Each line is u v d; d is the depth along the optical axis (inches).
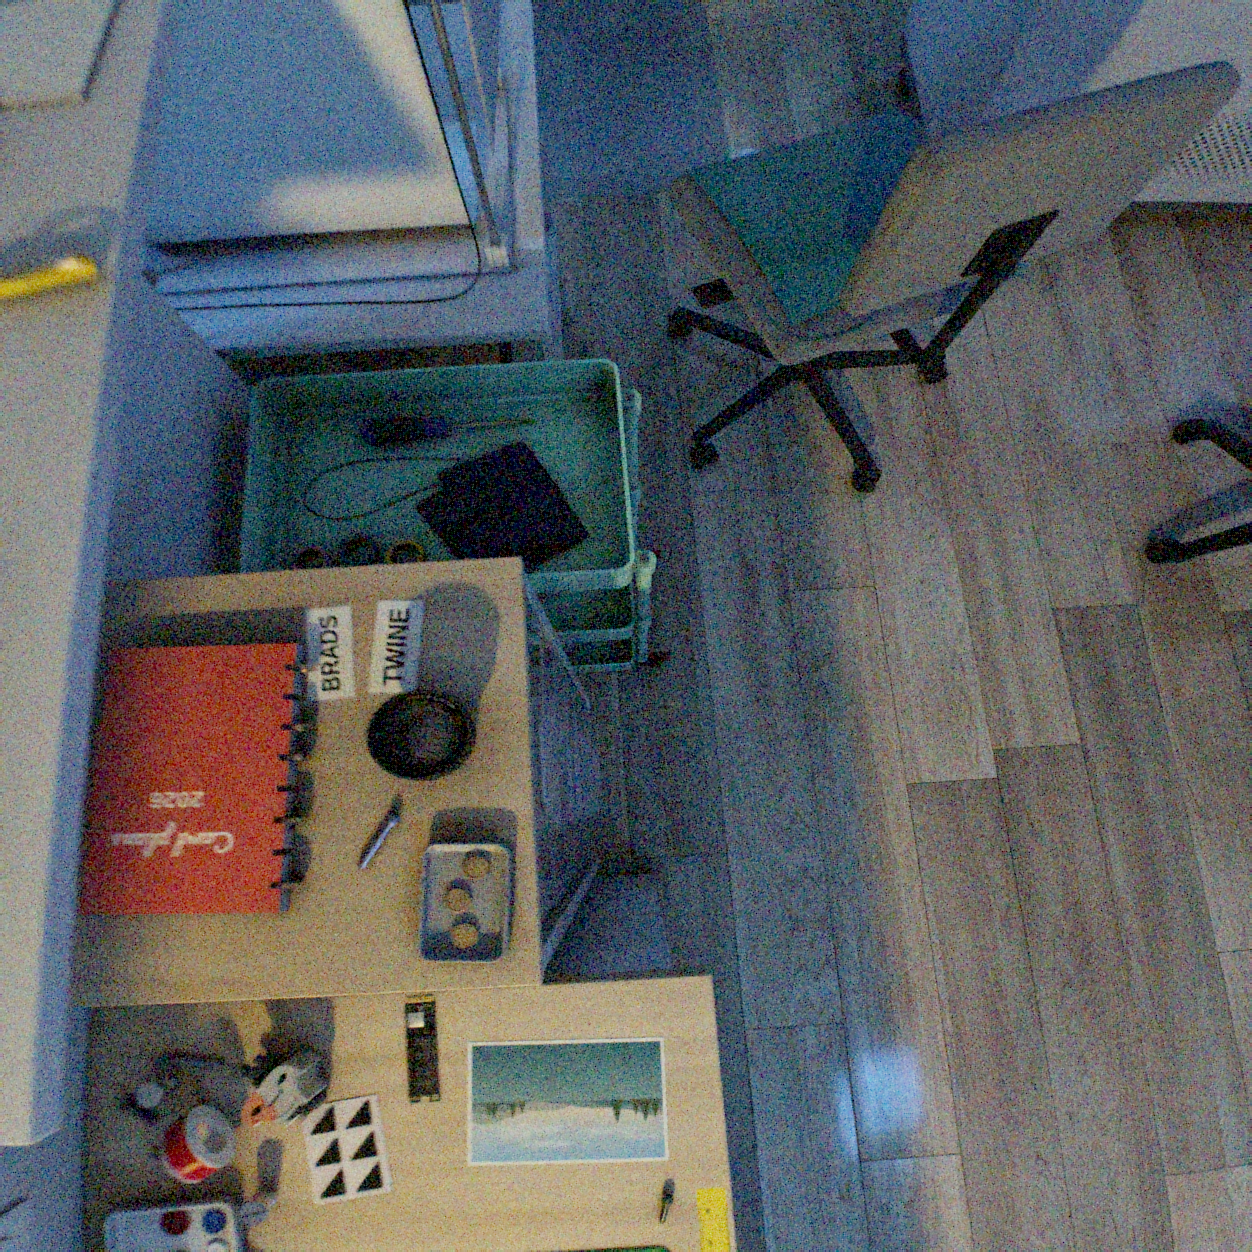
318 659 23.32
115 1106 23.70
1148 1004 56.56
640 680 62.94
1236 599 64.48
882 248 35.18
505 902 21.05
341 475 37.89
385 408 38.79
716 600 64.62
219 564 35.35
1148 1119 54.57
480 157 39.76
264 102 28.58
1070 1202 53.25
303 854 21.91
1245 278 72.66
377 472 37.92
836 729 61.90
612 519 37.23
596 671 59.53
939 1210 53.22
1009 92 57.19
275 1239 22.76
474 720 22.86
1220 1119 54.50
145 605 23.79
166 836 21.43
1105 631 63.84
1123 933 57.85
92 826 21.54
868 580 65.00
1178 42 52.52
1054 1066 55.55
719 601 64.60
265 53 26.53
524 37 42.33
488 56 32.59
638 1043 24.14
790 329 47.44
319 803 22.27
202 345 35.05
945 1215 53.13
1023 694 62.51
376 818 22.16
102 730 22.23
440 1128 23.55
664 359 70.39
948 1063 55.71
